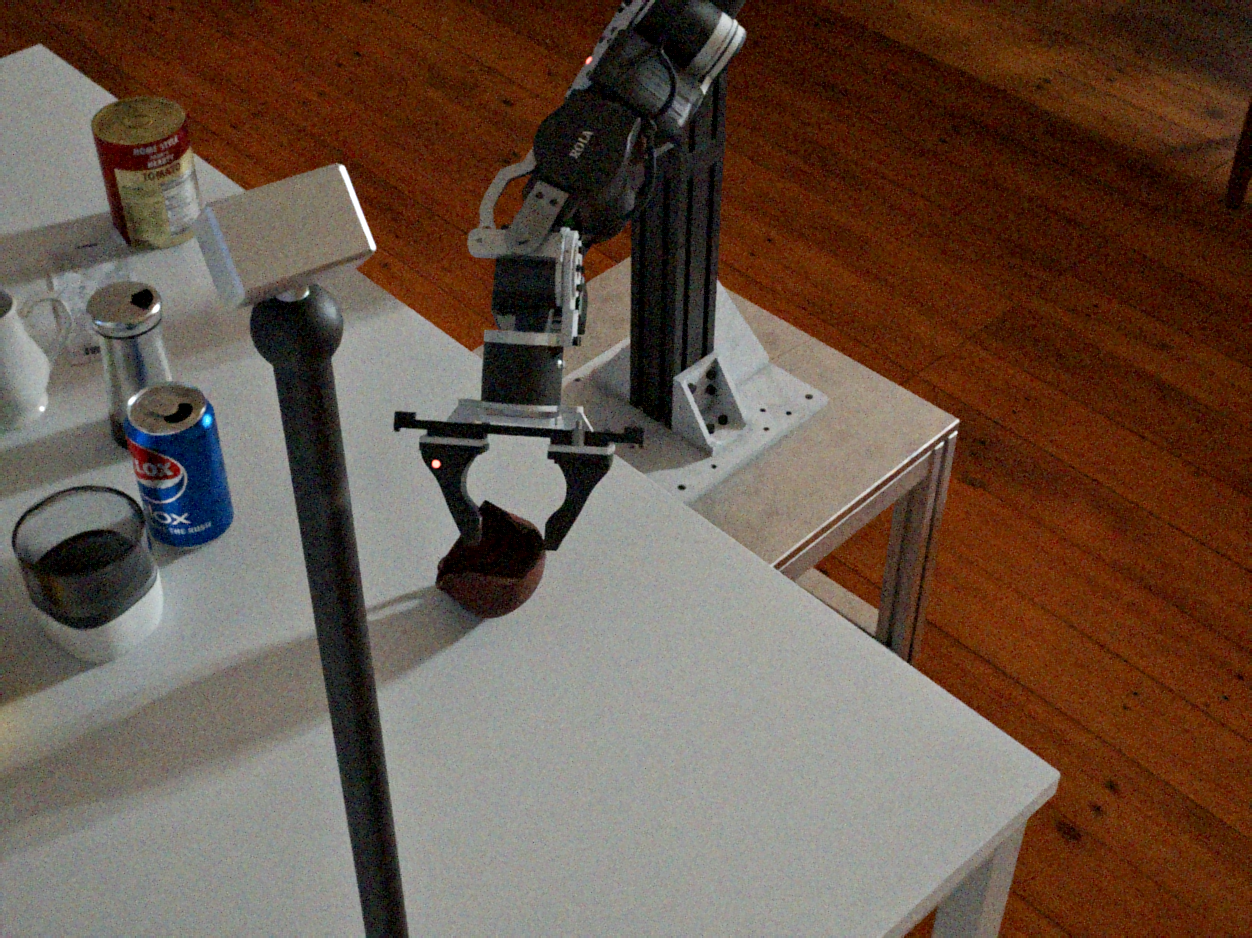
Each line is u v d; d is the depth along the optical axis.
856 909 1.100
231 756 1.187
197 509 1.298
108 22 3.432
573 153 1.218
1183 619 2.285
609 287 2.019
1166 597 2.314
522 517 1.357
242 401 1.458
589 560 1.323
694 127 1.597
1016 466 2.500
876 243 2.898
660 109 1.242
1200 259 2.866
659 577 1.310
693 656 1.253
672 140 1.258
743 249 2.885
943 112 3.198
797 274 2.835
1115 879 1.993
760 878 1.117
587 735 1.200
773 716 1.213
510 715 1.213
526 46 3.371
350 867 1.122
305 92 3.244
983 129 3.155
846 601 2.116
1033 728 2.152
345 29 3.417
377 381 1.477
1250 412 2.587
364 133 3.142
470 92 3.246
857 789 1.168
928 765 1.183
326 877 1.117
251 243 0.497
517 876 1.117
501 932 1.087
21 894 1.108
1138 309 2.768
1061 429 2.558
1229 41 3.385
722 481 1.779
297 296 0.523
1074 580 2.336
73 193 1.681
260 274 0.498
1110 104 3.218
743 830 1.143
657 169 1.630
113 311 1.338
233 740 1.197
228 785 1.169
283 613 1.283
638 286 1.741
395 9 3.476
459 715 1.213
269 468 1.397
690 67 1.285
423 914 1.097
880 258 2.868
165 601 1.292
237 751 1.190
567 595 1.297
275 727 1.205
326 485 0.569
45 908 1.100
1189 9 3.478
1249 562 2.361
